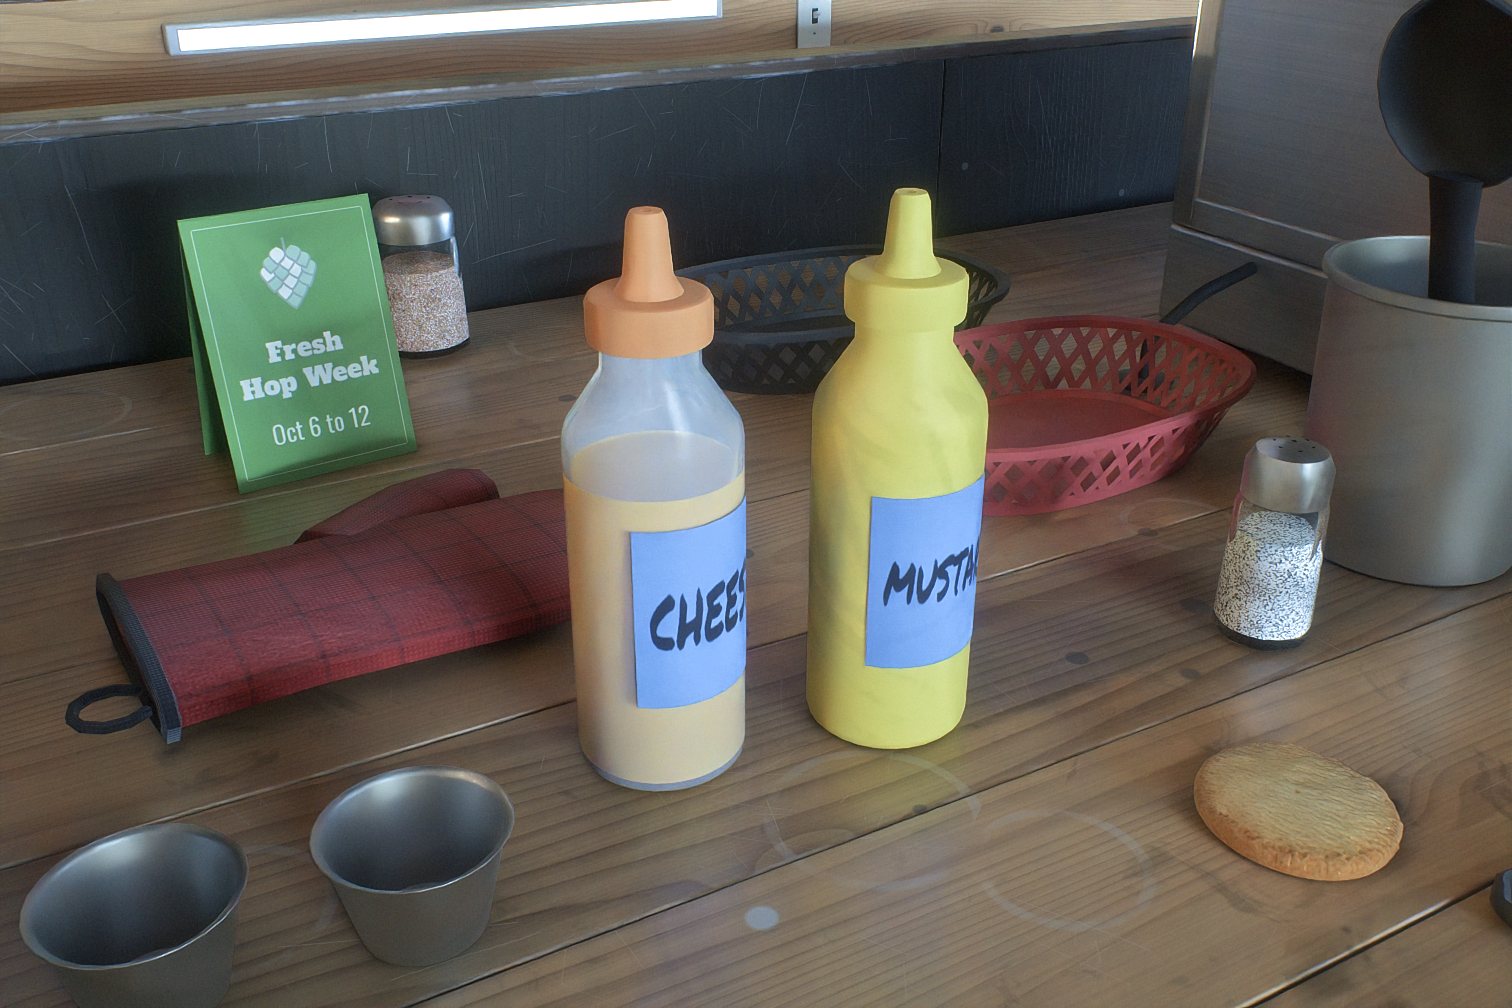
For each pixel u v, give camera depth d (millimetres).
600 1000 433
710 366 918
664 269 461
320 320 762
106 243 914
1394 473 648
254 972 443
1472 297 605
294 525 721
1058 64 1236
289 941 455
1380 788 514
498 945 454
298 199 962
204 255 724
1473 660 609
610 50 2387
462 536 654
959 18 2704
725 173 1116
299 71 2157
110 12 2003
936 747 551
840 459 501
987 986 438
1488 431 627
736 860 491
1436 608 649
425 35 2199
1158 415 844
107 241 913
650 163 1081
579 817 512
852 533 509
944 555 511
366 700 579
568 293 1089
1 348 907
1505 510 651
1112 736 558
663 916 466
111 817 511
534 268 1067
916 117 1184
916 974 443
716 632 500
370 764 540
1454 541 653
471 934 448
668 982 439
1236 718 569
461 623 594
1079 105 1265
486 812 464
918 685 533
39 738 554
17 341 910
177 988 408
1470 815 514
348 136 962
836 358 871
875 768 539
